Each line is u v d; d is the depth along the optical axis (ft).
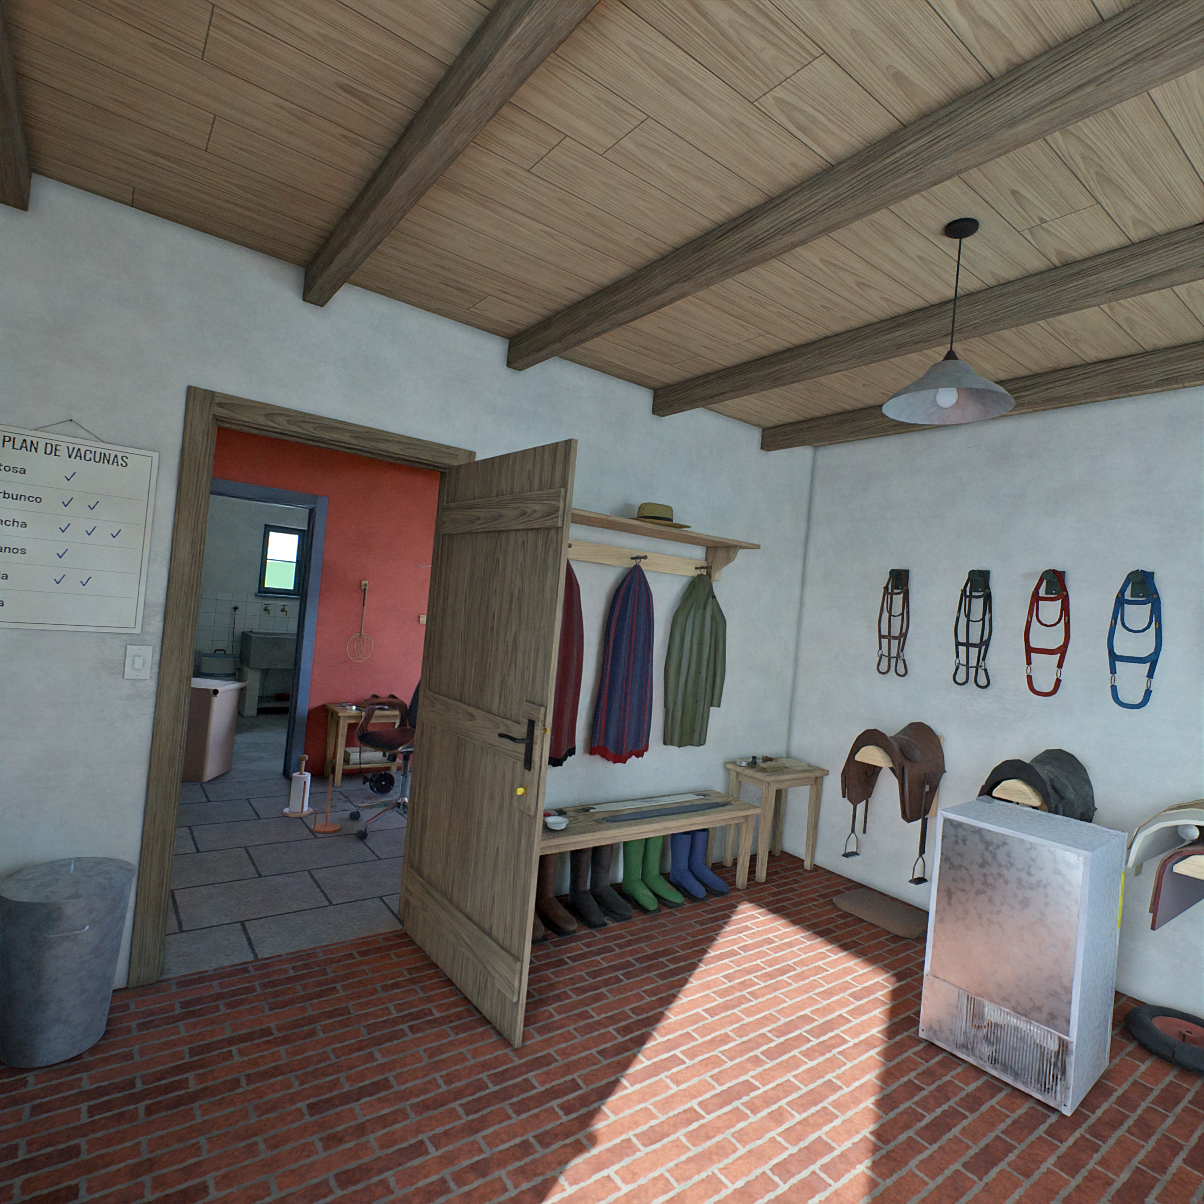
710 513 13.243
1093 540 10.710
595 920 10.410
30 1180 5.357
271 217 7.578
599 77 5.148
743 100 5.243
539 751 7.485
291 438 8.851
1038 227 6.482
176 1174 5.530
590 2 4.034
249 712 23.786
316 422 8.848
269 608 25.640
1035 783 9.533
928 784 11.582
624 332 9.817
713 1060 7.582
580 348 10.580
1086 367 9.422
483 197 6.828
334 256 7.549
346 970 8.684
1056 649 10.753
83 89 5.800
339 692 17.540
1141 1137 6.989
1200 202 5.921
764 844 12.921
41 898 6.448
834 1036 8.239
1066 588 10.789
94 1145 5.732
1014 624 11.524
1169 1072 8.139
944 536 12.600
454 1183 5.687
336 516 17.303
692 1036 7.980
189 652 8.156
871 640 13.601
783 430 13.561
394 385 9.476
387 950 9.256
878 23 4.475
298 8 4.778
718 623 12.976
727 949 10.170
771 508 14.302
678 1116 6.684
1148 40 4.099
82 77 5.657
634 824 10.866
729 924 11.013
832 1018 8.617
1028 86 4.634
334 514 17.272
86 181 7.201
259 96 5.688
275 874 11.310
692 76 5.056
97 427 7.540
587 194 6.619
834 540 14.472
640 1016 8.280
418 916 9.484
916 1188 6.077
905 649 13.021
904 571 13.124
